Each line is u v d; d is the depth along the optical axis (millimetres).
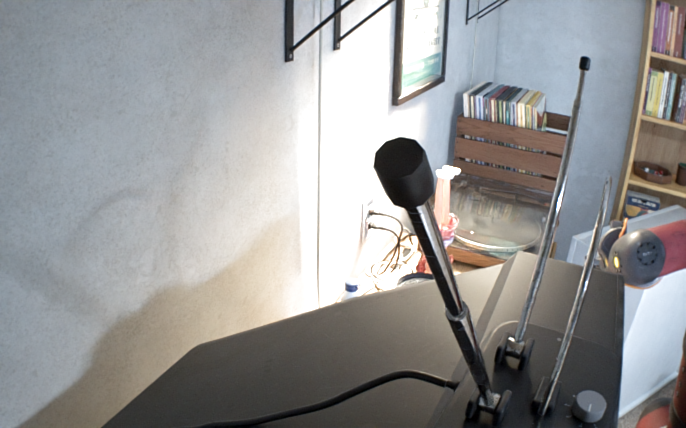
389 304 536
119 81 527
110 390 609
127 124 556
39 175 455
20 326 461
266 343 538
